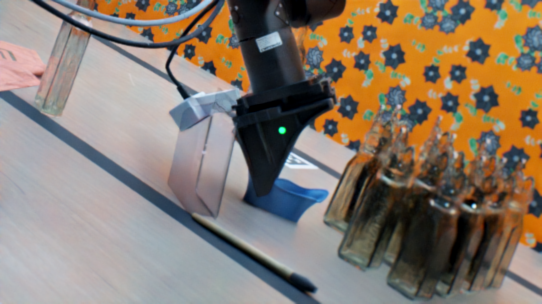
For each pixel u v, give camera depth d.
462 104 1.448
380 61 1.538
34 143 1.031
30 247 0.783
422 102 1.487
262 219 1.062
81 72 1.403
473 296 1.071
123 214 0.927
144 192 1.007
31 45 1.451
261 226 1.039
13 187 0.892
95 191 0.959
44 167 0.972
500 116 1.411
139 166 1.084
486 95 1.427
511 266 1.242
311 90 1.067
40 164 0.976
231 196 1.101
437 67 1.478
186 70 1.689
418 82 1.494
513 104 1.401
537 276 1.241
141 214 0.944
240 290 0.854
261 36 1.067
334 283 0.954
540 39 1.387
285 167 1.307
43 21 1.649
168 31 1.810
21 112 1.118
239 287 0.859
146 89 1.447
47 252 0.786
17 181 0.910
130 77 1.484
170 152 1.180
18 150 0.992
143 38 1.830
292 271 0.911
